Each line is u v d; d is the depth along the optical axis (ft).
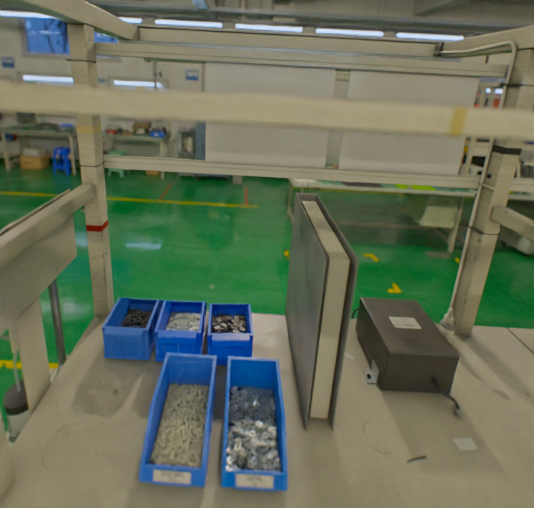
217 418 1.841
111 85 21.218
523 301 10.367
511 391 2.113
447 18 19.855
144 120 21.504
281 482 1.486
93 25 2.122
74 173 20.315
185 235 13.440
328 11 19.854
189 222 14.666
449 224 12.641
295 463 1.645
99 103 0.973
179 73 20.954
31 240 1.607
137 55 2.176
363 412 1.922
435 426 1.865
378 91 2.237
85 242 12.453
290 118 0.977
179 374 1.972
